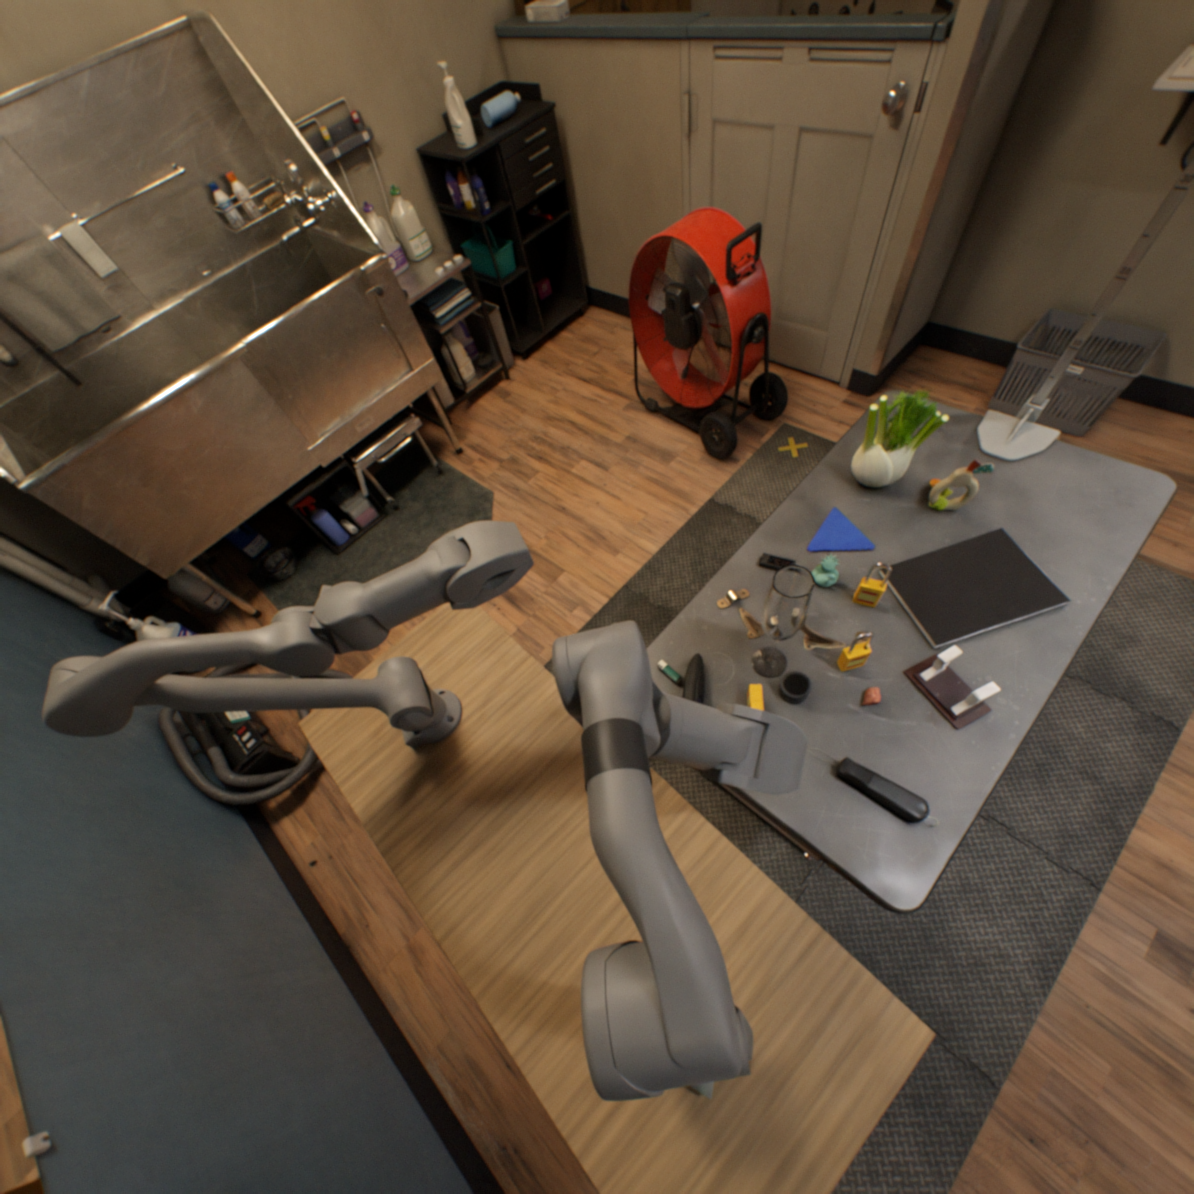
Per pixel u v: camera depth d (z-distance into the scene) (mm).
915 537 848
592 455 2410
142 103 1634
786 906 646
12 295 1617
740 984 615
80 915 961
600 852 246
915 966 1279
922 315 2211
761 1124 552
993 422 930
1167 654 1536
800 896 1395
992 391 2178
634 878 230
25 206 1579
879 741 701
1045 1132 1112
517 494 2368
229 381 1710
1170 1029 1156
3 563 1749
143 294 1866
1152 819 1352
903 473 870
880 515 881
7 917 857
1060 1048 1171
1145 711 1471
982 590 770
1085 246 1813
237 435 1812
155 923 1078
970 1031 1204
